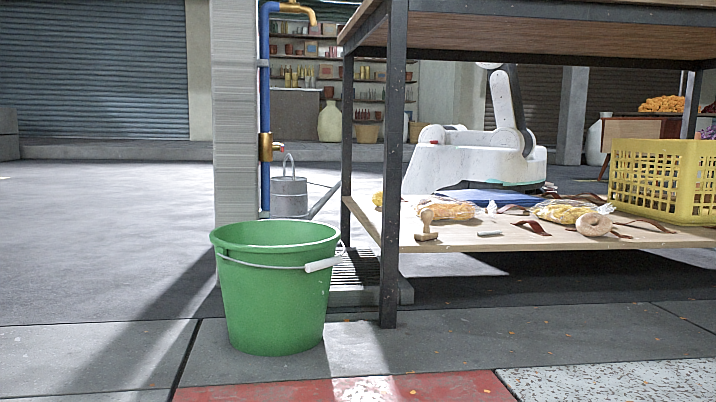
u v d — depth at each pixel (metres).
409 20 1.365
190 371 0.957
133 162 5.280
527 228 1.373
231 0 1.299
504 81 2.220
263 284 0.976
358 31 1.497
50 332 1.116
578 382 0.948
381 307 1.169
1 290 1.375
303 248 0.968
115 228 2.161
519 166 2.111
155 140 7.547
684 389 0.934
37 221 2.267
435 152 2.298
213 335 1.117
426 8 1.067
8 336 1.092
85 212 2.502
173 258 1.721
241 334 1.026
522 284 1.526
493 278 1.579
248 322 1.008
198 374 0.946
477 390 0.911
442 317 1.250
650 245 1.248
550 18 1.114
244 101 1.345
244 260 0.969
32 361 0.984
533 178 2.185
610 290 1.490
